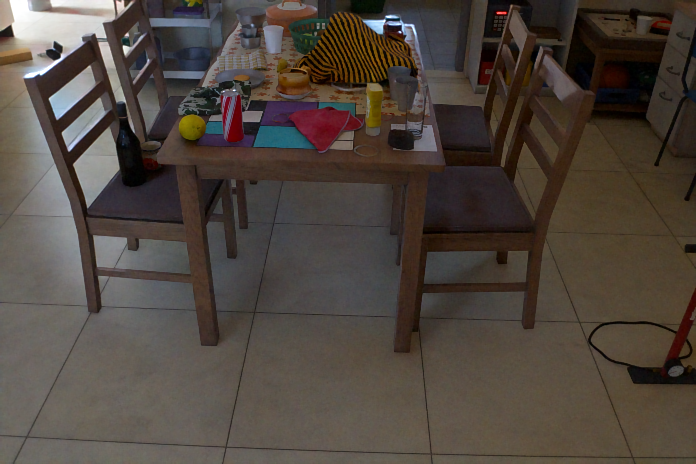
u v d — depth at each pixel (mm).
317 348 2227
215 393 2045
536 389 2092
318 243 2752
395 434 1930
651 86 3946
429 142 1883
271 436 1912
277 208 2977
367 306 2419
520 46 2411
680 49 3397
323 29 2623
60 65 1998
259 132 1909
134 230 2128
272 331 2292
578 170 3365
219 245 2721
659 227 2925
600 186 3229
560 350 2245
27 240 2714
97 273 2248
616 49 3625
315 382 2097
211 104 2059
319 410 2000
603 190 3196
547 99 4173
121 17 2438
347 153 1812
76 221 2118
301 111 1984
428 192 2243
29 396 2006
